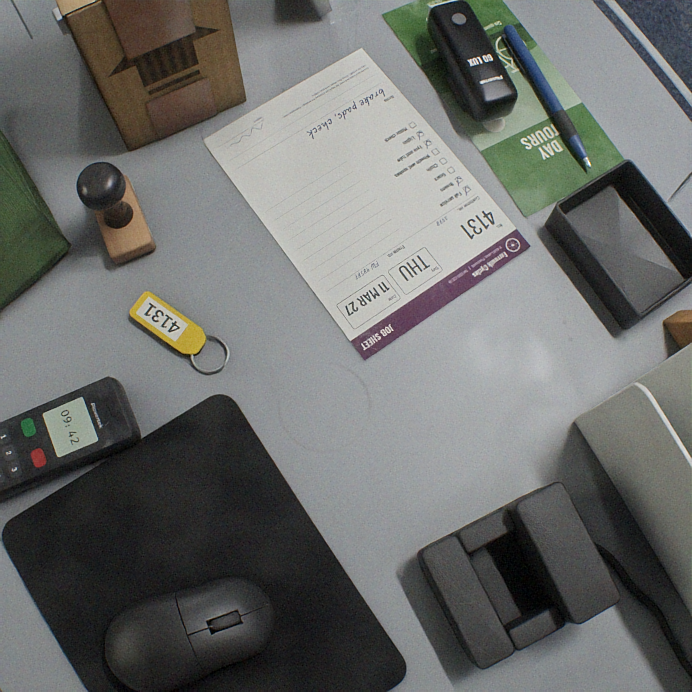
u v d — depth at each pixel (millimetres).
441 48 601
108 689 492
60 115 618
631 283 571
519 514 469
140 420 549
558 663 500
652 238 581
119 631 476
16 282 568
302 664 498
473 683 497
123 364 560
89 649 500
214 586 491
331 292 573
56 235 574
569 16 644
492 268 577
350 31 638
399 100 617
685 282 538
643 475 476
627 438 473
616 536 524
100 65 497
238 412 546
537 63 628
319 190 596
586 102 619
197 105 589
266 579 514
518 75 625
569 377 556
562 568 459
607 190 592
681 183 599
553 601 477
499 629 468
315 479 537
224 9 504
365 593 515
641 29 1865
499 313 569
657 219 574
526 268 579
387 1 647
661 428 422
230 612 491
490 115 583
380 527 528
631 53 634
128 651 469
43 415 523
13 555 518
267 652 501
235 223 590
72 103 621
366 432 546
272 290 575
